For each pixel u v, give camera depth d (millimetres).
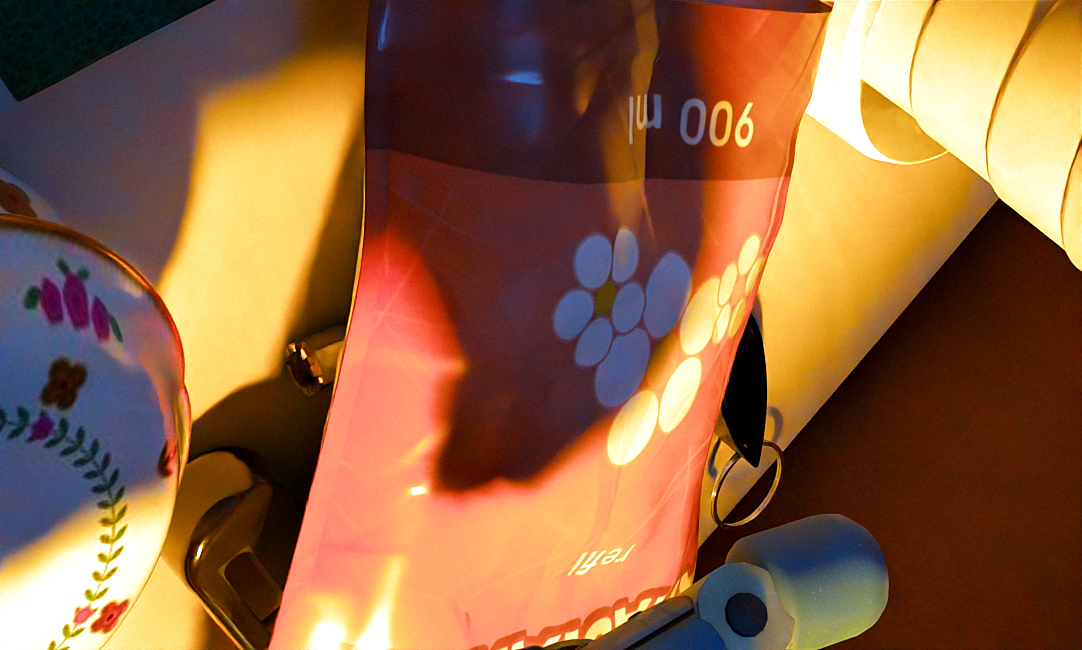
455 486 318
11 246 242
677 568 373
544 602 344
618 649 232
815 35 345
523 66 297
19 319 239
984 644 479
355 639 323
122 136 301
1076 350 500
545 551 336
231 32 304
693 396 348
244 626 359
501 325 309
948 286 524
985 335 513
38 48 251
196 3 266
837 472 516
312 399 369
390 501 317
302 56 317
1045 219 377
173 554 342
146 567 278
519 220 304
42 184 295
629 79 313
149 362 262
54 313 244
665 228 324
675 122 324
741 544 248
